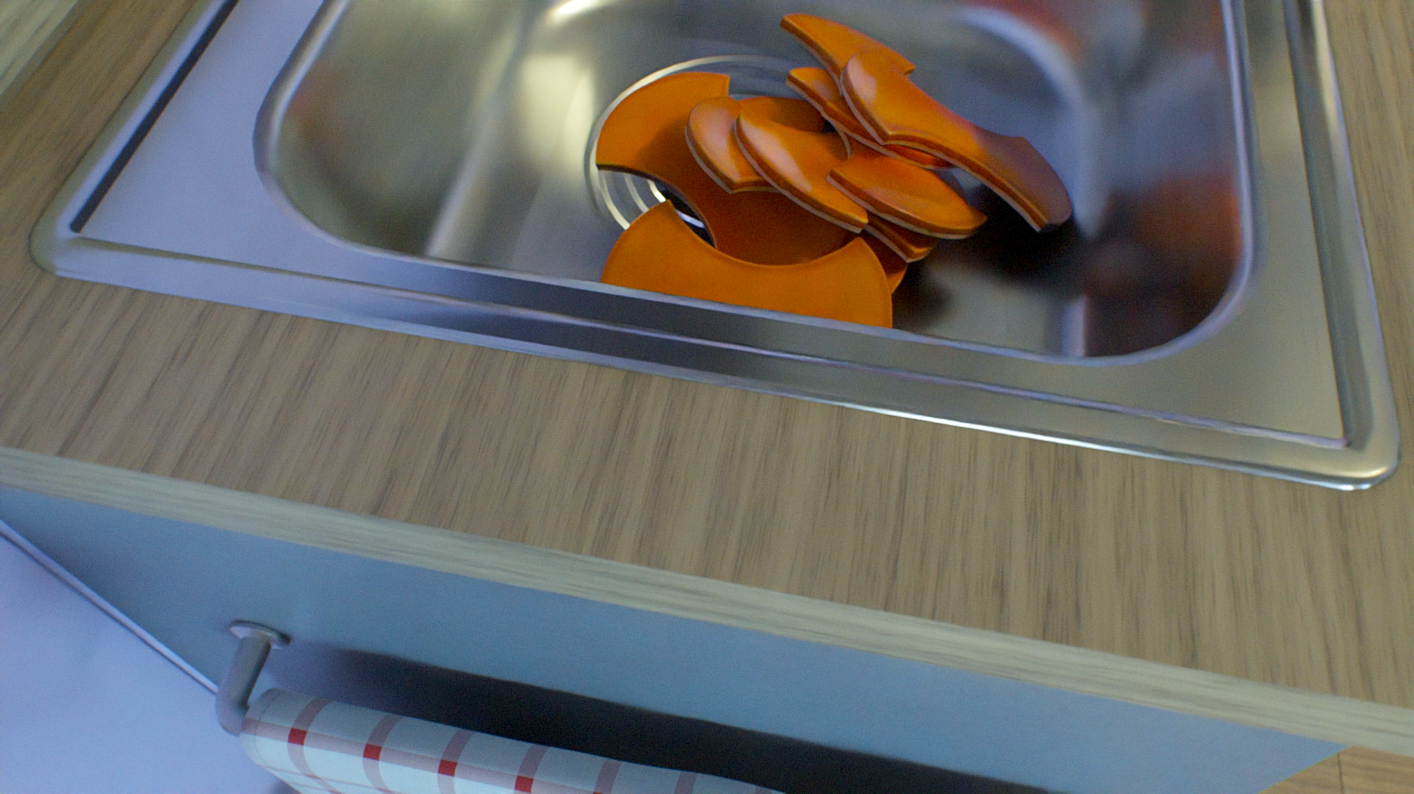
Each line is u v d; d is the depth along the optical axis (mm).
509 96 651
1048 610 320
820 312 533
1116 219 565
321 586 487
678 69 679
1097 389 362
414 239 571
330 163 485
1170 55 534
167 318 381
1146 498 340
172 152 426
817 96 591
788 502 340
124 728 627
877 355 370
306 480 345
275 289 384
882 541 332
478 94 630
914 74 673
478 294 386
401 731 538
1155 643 314
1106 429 350
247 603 535
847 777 586
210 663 666
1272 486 342
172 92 444
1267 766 435
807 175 524
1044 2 654
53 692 560
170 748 679
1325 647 313
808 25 631
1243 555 329
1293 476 342
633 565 329
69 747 581
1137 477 344
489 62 641
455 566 361
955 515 337
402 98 544
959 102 658
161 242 400
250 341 375
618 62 680
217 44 461
